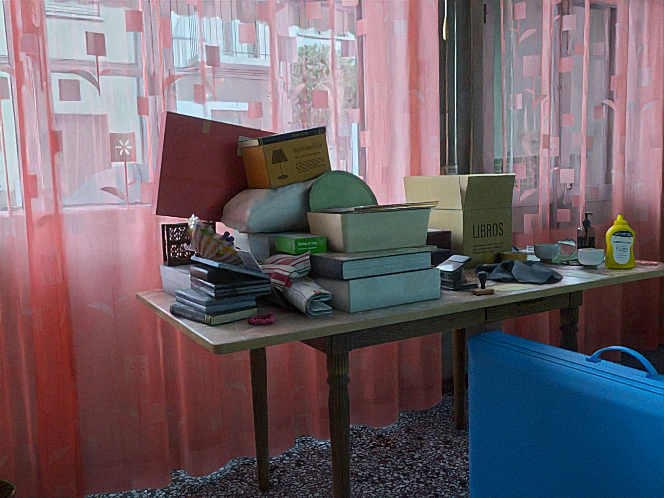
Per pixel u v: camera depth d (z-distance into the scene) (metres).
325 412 2.477
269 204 1.847
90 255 2.031
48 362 1.951
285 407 2.403
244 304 1.586
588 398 1.447
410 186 2.472
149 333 2.091
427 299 1.722
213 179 1.998
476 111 3.042
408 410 2.863
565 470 1.524
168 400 2.248
